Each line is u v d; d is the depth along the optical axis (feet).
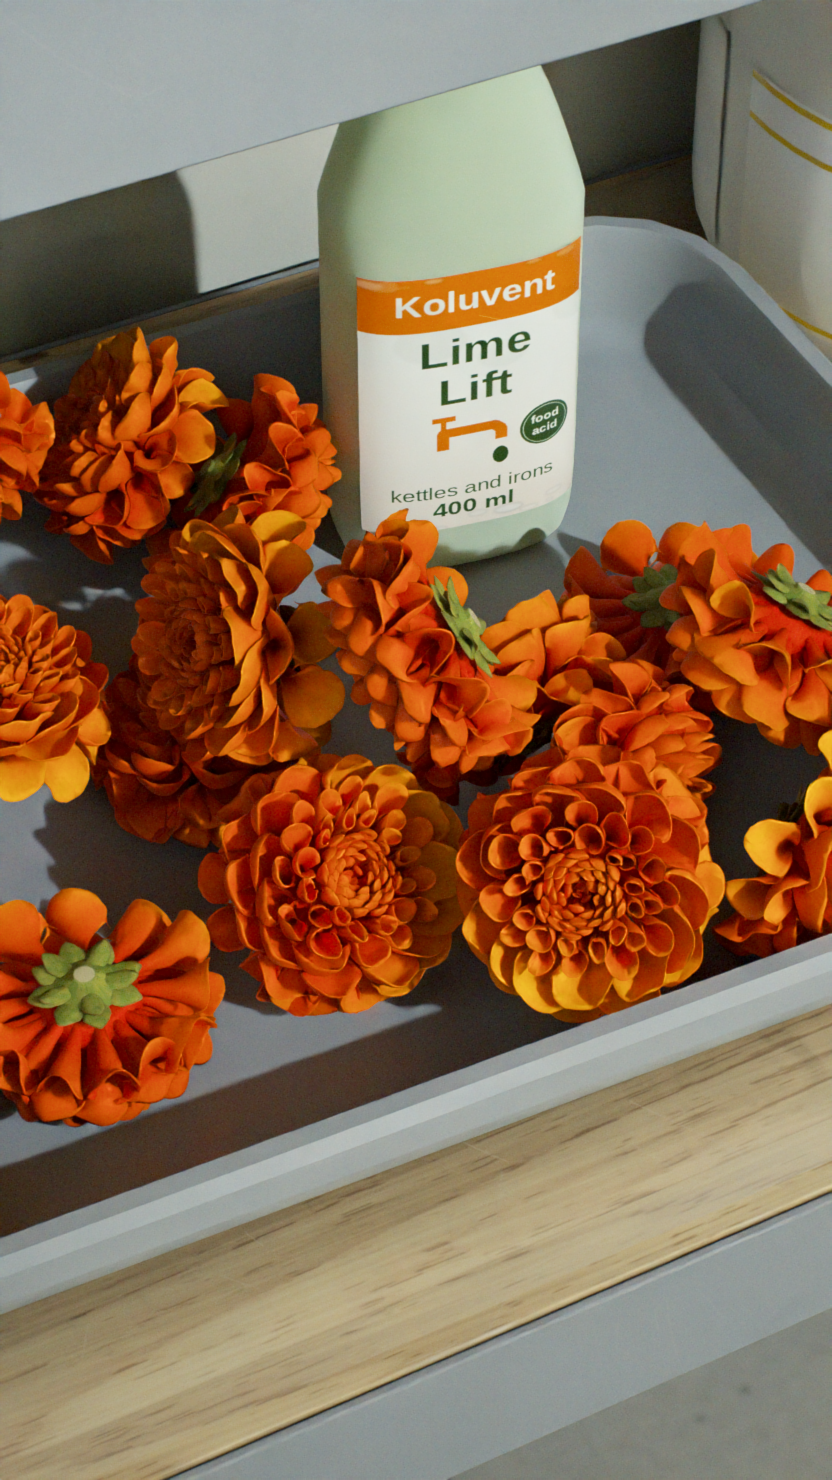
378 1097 2.641
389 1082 2.652
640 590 2.939
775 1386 2.932
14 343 3.410
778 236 3.269
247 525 2.643
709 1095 2.654
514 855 2.588
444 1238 2.552
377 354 2.906
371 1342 2.482
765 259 3.304
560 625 2.732
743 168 3.290
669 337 3.324
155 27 1.595
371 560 2.570
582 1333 2.526
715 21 3.263
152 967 2.633
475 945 2.582
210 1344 2.481
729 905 2.791
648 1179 2.593
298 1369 2.464
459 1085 2.491
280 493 2.925
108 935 2.768
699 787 2.742
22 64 1.572
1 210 1.619
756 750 2.927
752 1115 2.639
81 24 1.574
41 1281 2.398
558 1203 2.576
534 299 2.906
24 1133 2.615
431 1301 2.509
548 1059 2.512
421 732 2.552
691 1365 2.634
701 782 2.740
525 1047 2.518
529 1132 2.627
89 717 2.758
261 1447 2.418
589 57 3.535
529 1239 2.551
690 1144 2.618
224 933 2.660
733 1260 2.564
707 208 3.401
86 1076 2.578
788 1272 2.615
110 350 3.094
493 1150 2.614
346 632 2.547
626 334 3.341
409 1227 2.559
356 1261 2.536
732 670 2.686
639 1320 2.554
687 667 2.717
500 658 2.713
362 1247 2.546
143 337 3.070
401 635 2.550
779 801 2.881
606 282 3.322
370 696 2.537
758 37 3.177
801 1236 2.590
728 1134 2.626
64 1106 2.565
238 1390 2.451
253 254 3.486
